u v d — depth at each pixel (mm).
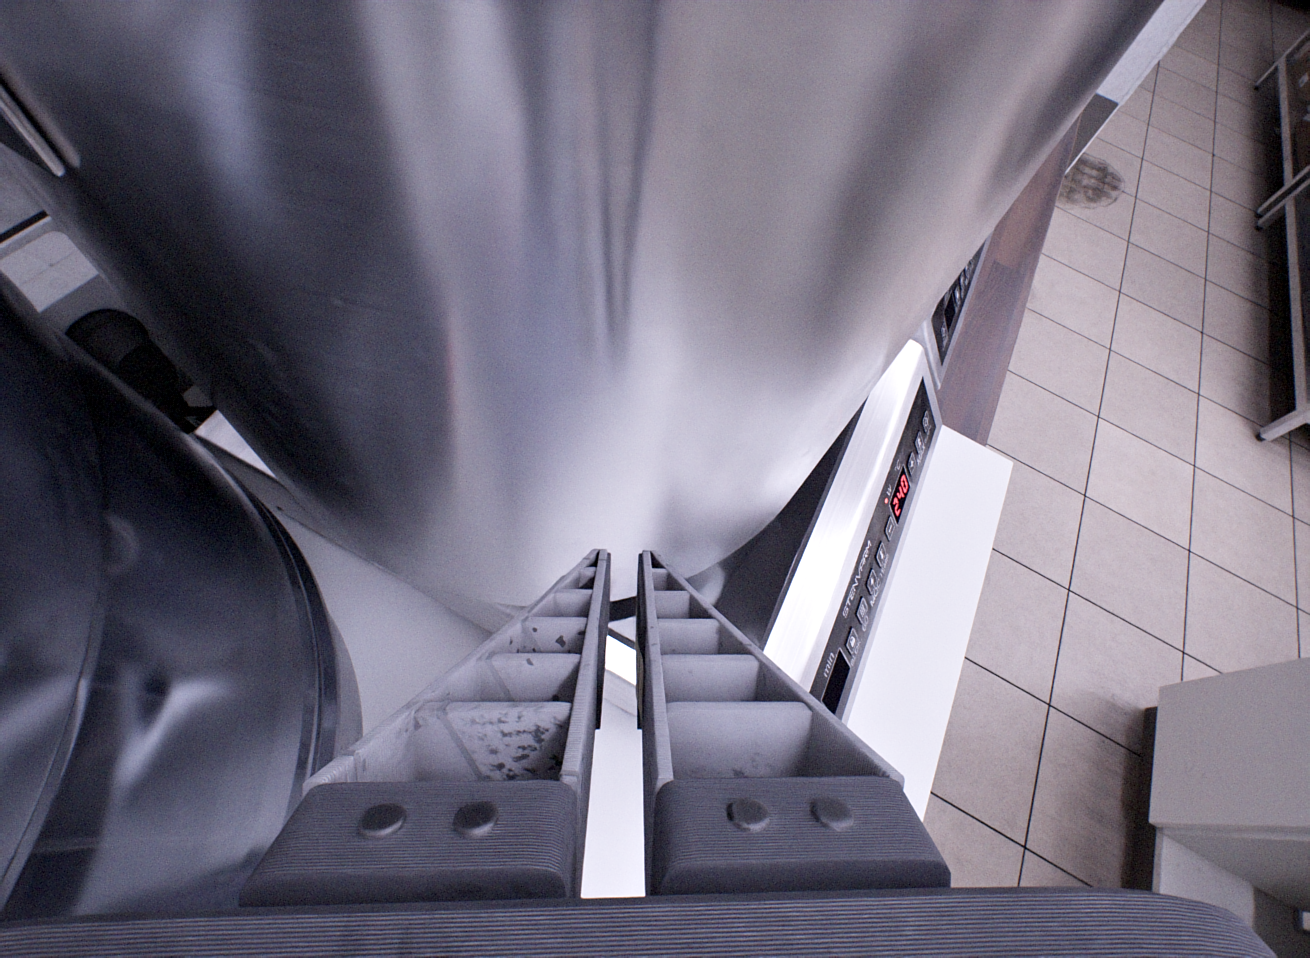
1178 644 1548
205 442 348
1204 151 2763
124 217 124
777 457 231
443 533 234
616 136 94
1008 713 1388
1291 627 1633
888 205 125
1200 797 1141
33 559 117
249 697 190
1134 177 2556
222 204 110
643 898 54
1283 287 2370
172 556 167
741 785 73
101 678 137
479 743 87
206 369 181
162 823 151
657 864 66
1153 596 1603
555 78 86
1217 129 2883
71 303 332
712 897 54
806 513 390
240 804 183
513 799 69
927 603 488
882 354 206
